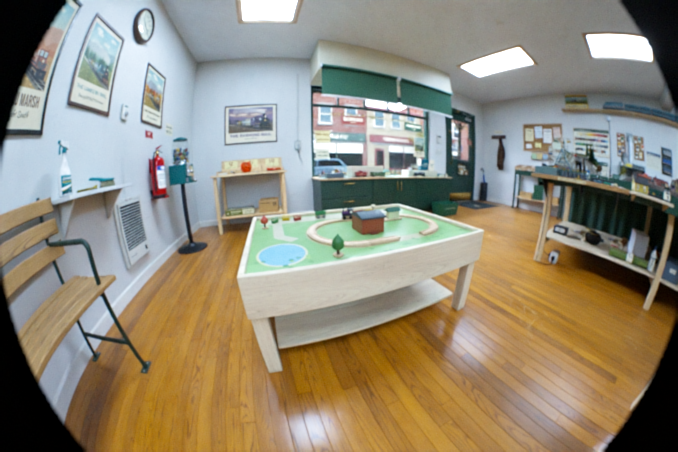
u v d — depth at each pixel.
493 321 0.867
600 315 0.517
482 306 1.010
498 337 0.749
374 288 0.722
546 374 0.431
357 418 0.494
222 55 2.237
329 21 1.860
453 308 1.044
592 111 1.650
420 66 2.873
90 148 0.572
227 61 2.392
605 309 0.525
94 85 0.451
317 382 0.650
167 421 0.311
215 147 2.665
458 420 0.416
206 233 2.481
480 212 3.430
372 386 0.628
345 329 0.841
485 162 4.678
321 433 0.435
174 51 1.418
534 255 1.525
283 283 0.597
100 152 0.681
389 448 0.369
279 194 3.168
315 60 2.496
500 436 0.287
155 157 1.361
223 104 2.558
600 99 1.382
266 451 0.341
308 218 1.310
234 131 2.713
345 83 2.529
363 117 3.163
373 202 3.111
